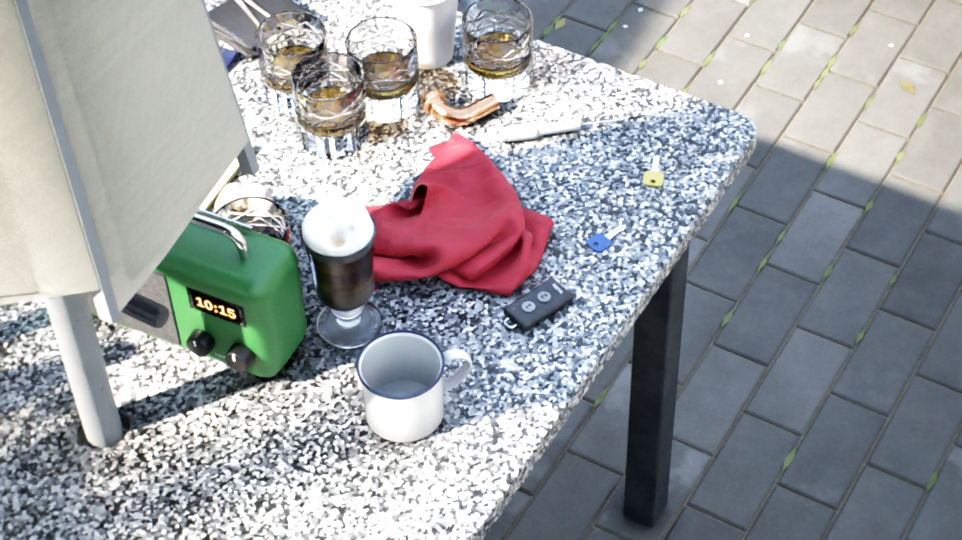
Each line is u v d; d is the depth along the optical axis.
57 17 1.290
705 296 2.944
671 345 2.350
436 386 1.787
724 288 2.955
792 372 2.831
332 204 1.826
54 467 1.812
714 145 2.110
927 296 2.934
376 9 2.294
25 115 1.317
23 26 1.267
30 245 1.400
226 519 1.765
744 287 2.957
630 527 2.640
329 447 1.822
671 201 2.049
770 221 3.056
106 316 1.453
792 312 2.916
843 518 2.642
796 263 2.989
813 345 2.868
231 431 1.838
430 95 2.137
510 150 2.112
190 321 1.842
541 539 2.628
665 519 2.648
